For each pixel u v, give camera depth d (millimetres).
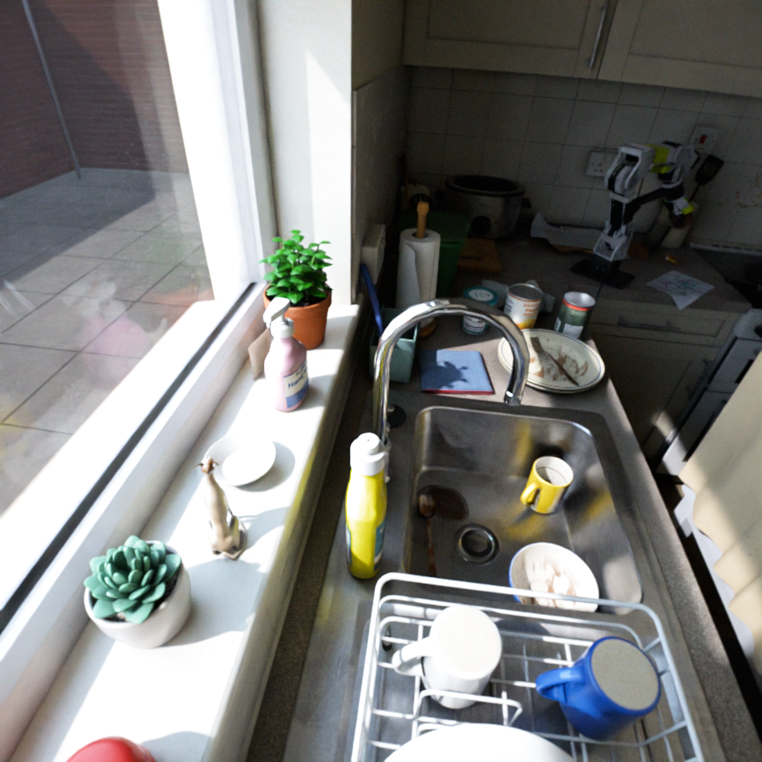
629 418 1759
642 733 498
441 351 1069
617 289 1409
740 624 692
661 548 688
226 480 541
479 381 985
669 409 1698
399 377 971
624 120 1607
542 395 972
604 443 862
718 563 707
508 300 1116
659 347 1540
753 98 1506
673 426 1747
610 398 974
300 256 737
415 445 932
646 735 495
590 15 1217
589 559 802
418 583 805
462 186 1730
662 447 1816
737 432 743
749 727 499
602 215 1826
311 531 689
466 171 1790
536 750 337
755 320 1388
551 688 497
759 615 623
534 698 526
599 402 962
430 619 596
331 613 591
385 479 762
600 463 825
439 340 1125
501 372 1031
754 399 707
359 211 858
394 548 670
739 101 1518
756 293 1441
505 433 943
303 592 614
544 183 1780
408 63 1347
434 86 1621
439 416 939
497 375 1022
